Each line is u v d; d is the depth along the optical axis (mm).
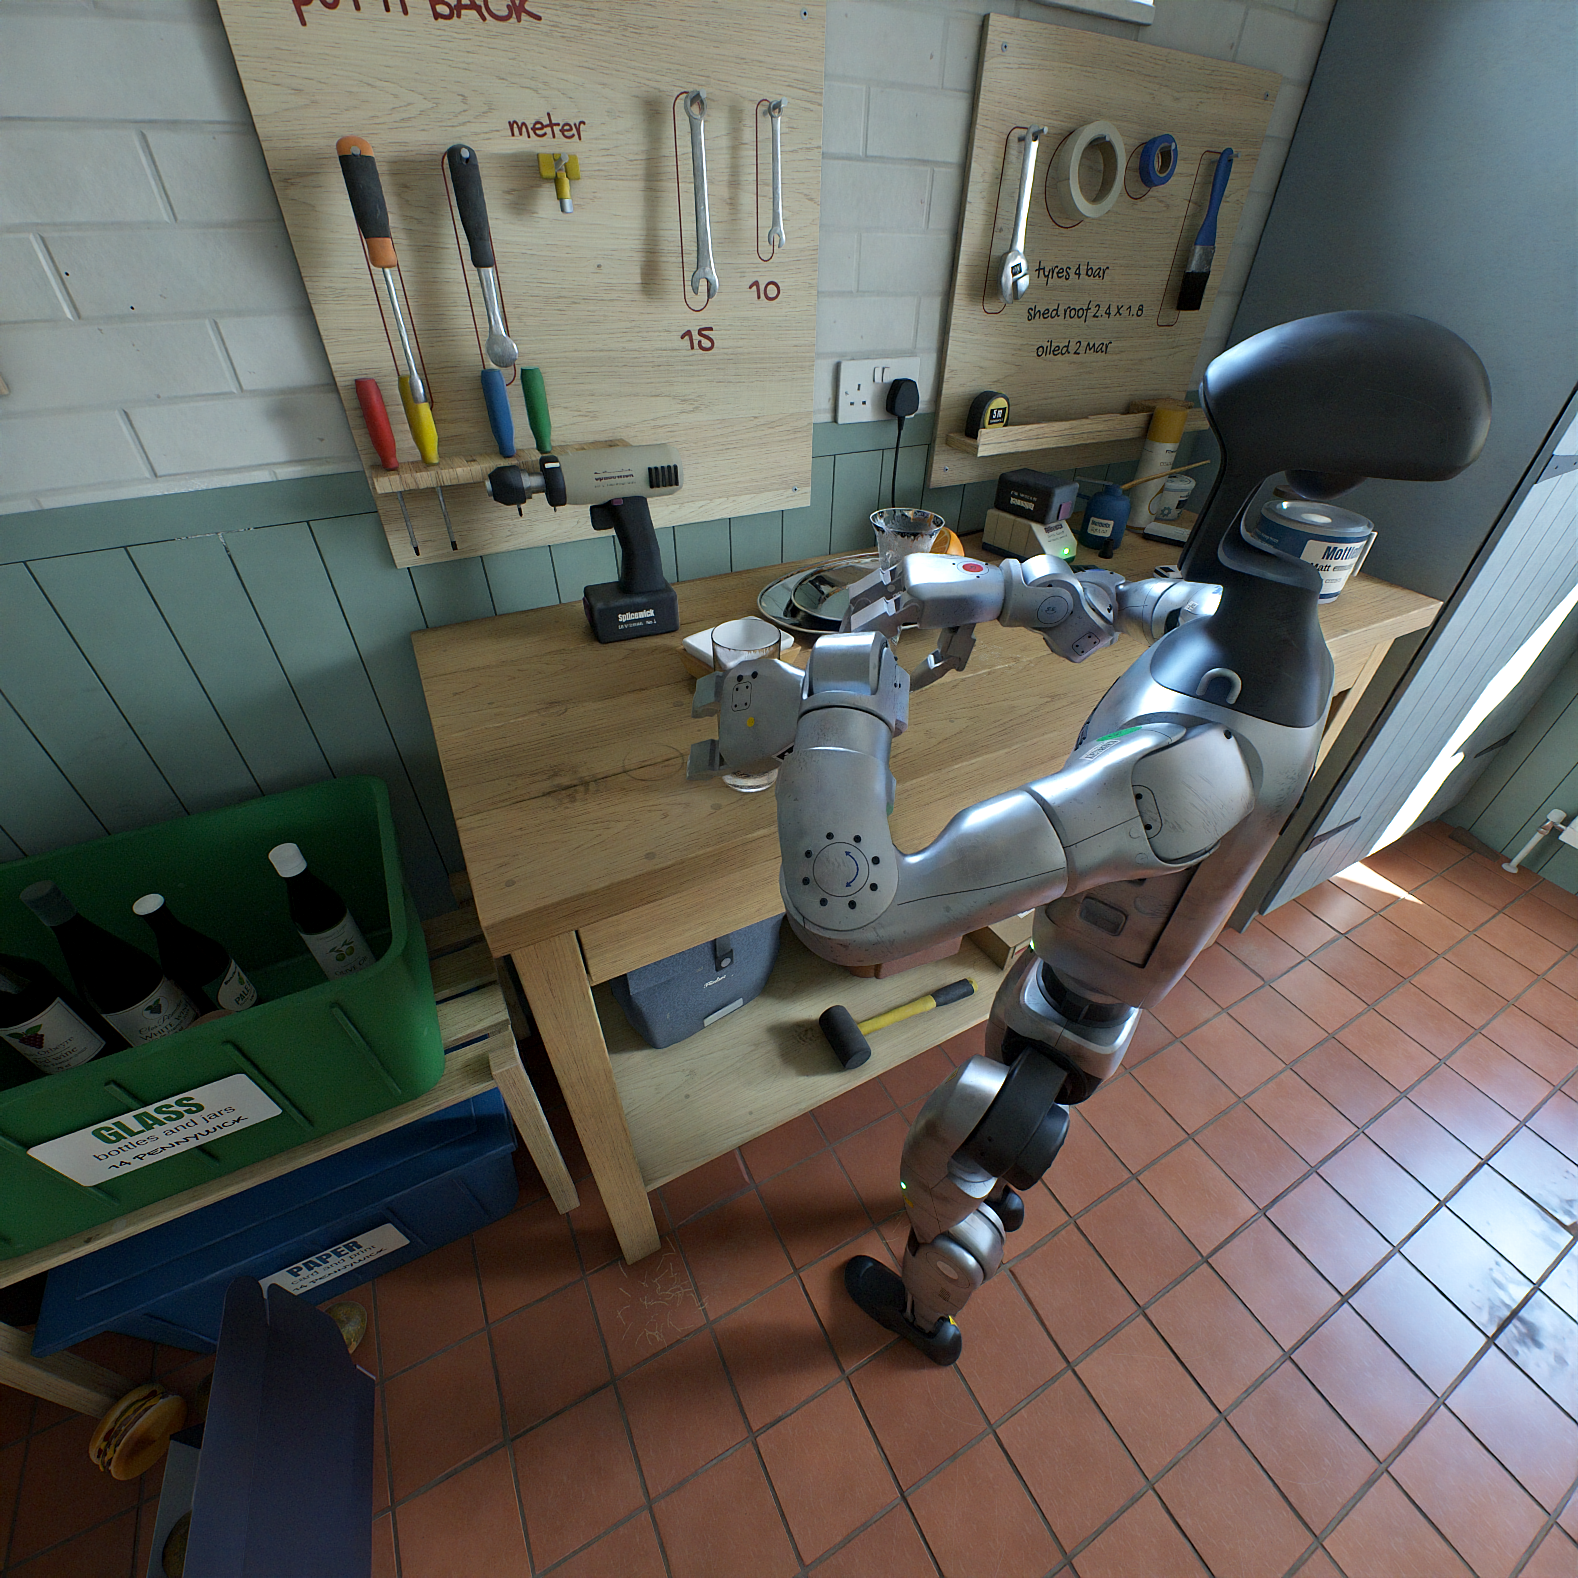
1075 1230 1219
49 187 612
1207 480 1500
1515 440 1057
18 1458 946
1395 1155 1322
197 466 774
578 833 661
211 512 802
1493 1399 1031
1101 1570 895
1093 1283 1156
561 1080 791
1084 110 992
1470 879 1909
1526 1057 1485
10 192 603
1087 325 1201
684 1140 1133
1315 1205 1252
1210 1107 1396
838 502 1184
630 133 777
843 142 890
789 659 882
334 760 1030
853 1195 1260
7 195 603
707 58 770
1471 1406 1025
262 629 893
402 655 993
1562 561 1309
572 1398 1028
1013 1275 1165
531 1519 925
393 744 1059
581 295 844
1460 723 1577
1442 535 1172
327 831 1005
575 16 702
